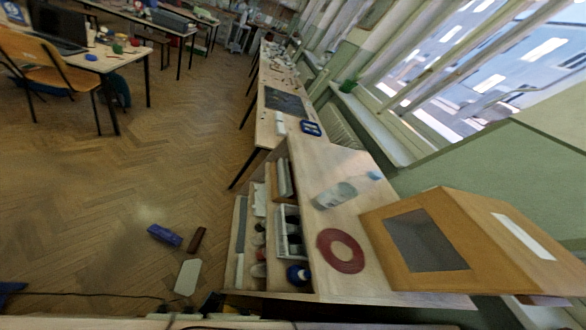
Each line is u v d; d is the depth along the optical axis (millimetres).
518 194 670
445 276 392
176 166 1651
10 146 1313
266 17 5241
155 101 2282
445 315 830
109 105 1408
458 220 400
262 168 1191
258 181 1333
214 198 1534
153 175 1510
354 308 1194
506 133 748
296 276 650
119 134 1682
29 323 358
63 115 1667
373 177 448
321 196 569
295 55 4172
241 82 3711
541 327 538
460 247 385
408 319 943
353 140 1566
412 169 1035
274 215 849
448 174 878
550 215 597
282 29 5460
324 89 2325
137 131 1814
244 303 1047
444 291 386
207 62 3940
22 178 1188
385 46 1859
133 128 1826
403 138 1357
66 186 1237
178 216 1329
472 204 429
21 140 1371
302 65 3467
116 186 1345
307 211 579
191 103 2517
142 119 1965
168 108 2261
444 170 897
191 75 3190
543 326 543
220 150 1998
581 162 578
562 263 364
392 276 482
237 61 4722
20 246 954
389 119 1524
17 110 1552
